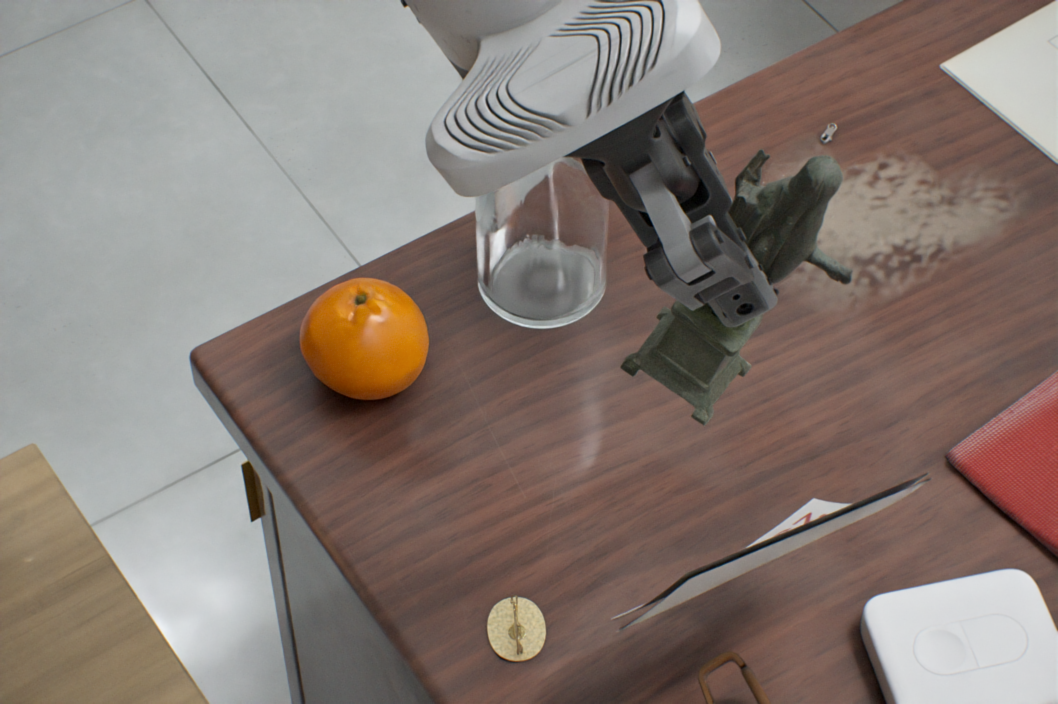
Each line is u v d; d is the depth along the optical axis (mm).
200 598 1927
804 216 775
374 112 2304
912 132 1152
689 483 1012
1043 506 995
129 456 2025
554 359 1058
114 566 989
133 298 2145
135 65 2351
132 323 2125
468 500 1007
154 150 2272
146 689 949
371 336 1009
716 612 968
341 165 2256
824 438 1027
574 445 1026
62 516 1007
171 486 2003
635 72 629
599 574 981
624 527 997
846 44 1195
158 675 954
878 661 938
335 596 1082
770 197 778
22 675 954
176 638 1902
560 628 963
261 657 1889
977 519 998
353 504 1006
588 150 701
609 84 632
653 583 978
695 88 2322
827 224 1111
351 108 2308
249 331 1071
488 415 1037
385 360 1013
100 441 2036
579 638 960
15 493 1015
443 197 2226
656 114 697
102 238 2195
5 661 959
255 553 1957
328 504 1006
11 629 969
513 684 946
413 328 1020
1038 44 1191
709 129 1155
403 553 989
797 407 1039
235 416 1041
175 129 2290
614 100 634
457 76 2337
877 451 1022
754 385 1047
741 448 1024
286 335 1069
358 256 2177
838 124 1157
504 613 967
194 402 2064
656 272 708
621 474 1015
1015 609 949
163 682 951
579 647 957
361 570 983
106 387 2076
